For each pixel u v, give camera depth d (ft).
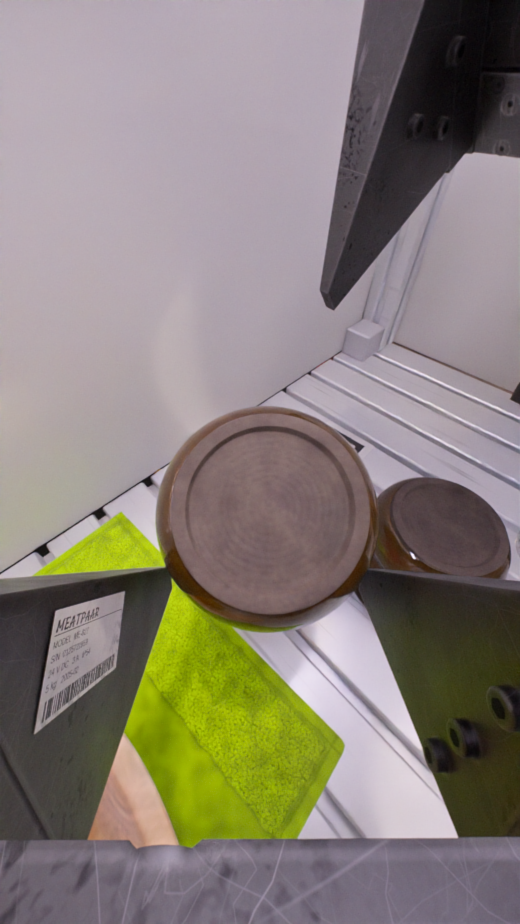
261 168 0.716
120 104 0.494
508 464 1.061
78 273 0.577
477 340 1.296
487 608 0.190
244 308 0.912
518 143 0.409
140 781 0.424
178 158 0.590
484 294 1.197
